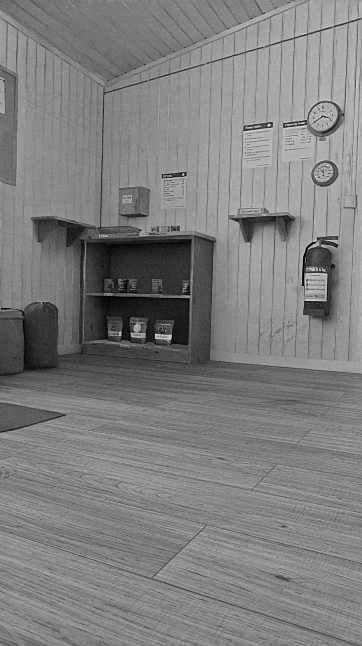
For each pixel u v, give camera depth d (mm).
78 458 1306
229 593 722
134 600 698
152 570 777
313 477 1217
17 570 765
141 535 891
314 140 3237
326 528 941
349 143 3139
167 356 3416
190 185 3643
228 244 3524
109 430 1593
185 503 1037
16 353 2672
